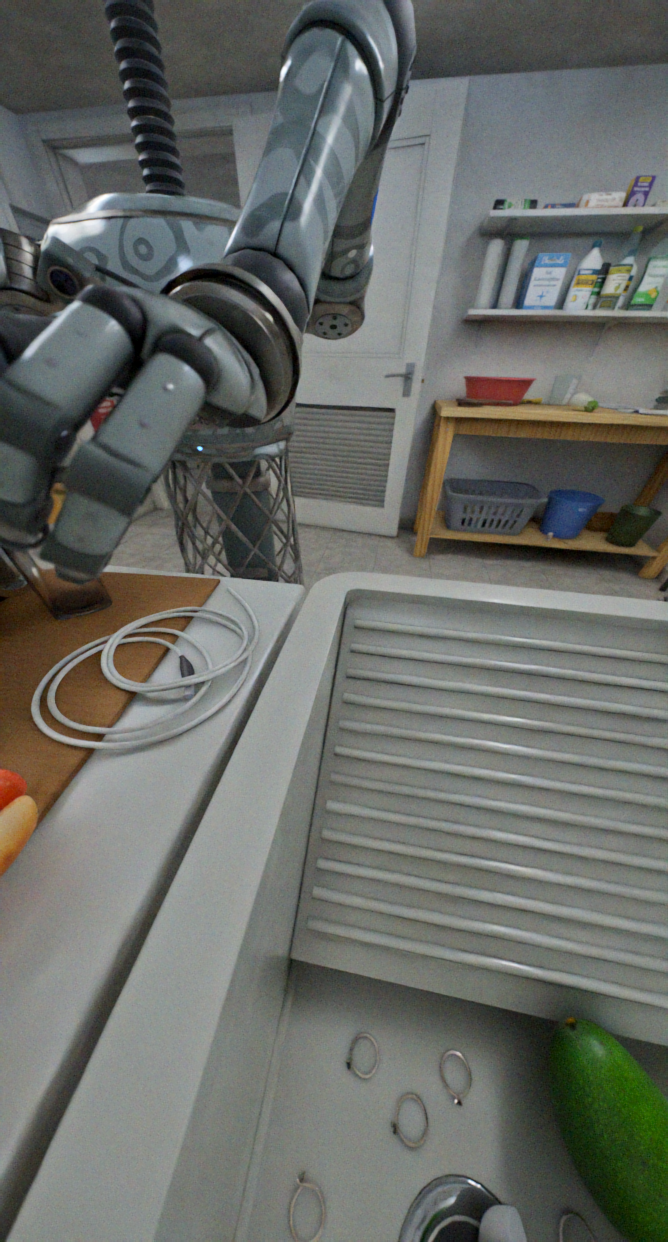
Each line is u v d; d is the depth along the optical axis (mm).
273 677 200
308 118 168
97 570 85
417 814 258
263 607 305
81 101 1406
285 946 222
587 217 1306
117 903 136
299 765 171
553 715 260
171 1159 78
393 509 2246
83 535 78
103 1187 75
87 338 71
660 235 1424
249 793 145
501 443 2059
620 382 1774
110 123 1455
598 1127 183
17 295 377
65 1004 114
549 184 1384
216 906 115
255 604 309
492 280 1475
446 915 245
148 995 98
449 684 268
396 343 1684
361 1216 194
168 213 335
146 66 310
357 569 1996
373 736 271
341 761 270
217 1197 128
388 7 182
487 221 1371
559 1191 201
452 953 239
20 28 1092
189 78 1285
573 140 1302
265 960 156
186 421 83
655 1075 236
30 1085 101
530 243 1502
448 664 274
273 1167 206
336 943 250
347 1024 253
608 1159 177
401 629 278
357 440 2056
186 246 345
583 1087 192
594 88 1219
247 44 1141
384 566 2033
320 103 168
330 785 268
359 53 171
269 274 170
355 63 168
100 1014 117
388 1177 204
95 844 153
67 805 166
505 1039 248
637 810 244
